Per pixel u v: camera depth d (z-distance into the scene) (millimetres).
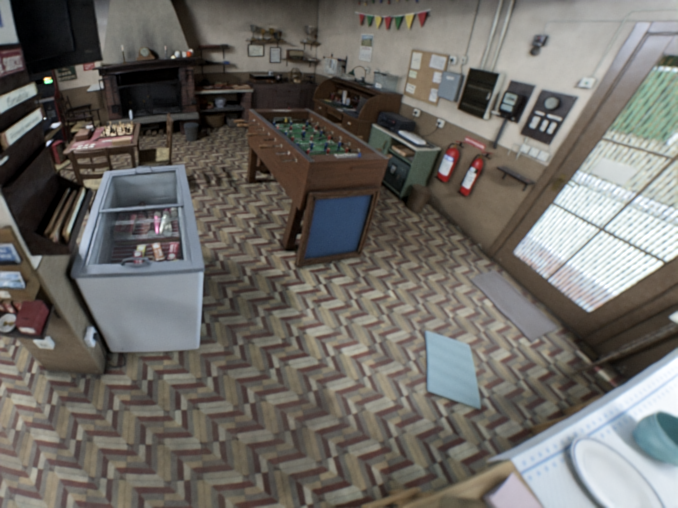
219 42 4517
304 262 2003
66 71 4860
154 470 980
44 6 862
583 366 618
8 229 766
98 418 1242
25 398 1339
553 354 752
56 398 1348
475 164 1622
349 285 1765
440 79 1921
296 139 2201
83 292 1204
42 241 828
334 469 812
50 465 1000
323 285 1822
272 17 4157
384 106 2687
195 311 1278
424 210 2299
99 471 984
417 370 1076
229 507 781
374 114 2765
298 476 835
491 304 1202
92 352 1348
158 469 983
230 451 1018
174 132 5059
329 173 1691
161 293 1190
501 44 1178
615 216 609
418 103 2335
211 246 2383
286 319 1651
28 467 980
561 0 686
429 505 301
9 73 751
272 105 4798
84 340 1253
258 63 4699
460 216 1906
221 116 4946
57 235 885
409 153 2369
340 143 2038
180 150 4284
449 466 619
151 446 1092
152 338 1449
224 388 1330
